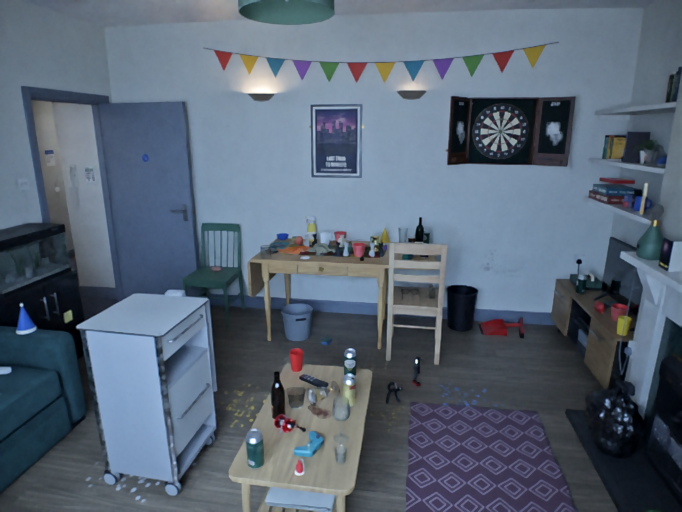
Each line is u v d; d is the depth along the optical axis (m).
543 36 3.481
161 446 2.056
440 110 3.750
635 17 3.344
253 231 4.301
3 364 2.556
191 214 4.116
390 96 3.783
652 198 3.148
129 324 1.985
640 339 2.473
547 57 3.516
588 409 2.436
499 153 3.718
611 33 3.399
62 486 2.175
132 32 3.979
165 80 4.048
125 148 4.069
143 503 2.084
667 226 2.347
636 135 3.073
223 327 4.033
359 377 2.376
